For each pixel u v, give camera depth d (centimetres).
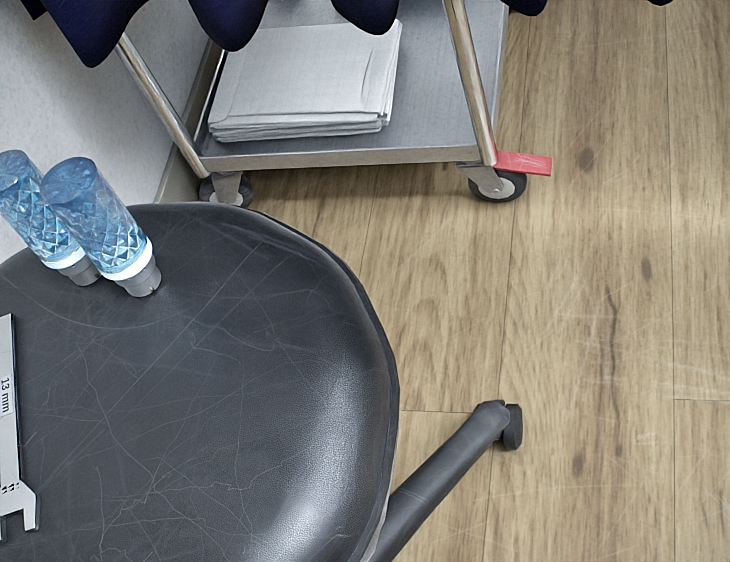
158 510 45.9
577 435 100.4
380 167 127.9
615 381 102.5
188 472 46.6
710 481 94.0
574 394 103.0
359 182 127.5
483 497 99.5
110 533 45.9
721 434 96.2
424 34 123.1
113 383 50.6
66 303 54.7
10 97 93.7
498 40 115.6
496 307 111.5
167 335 51.4
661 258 109.1
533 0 72.7
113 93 112.1
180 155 126.3
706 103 119.3
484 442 92.8
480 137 105.6
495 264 114.7
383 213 123.5
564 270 111.7
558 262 112.5
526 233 115.9
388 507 88.7
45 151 99.3
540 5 73.6
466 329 110.9
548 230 115.3
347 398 47.3
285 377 48.2
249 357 49.4
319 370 48.0
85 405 50.3
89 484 47.7
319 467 45.3
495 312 111.1
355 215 124.6
